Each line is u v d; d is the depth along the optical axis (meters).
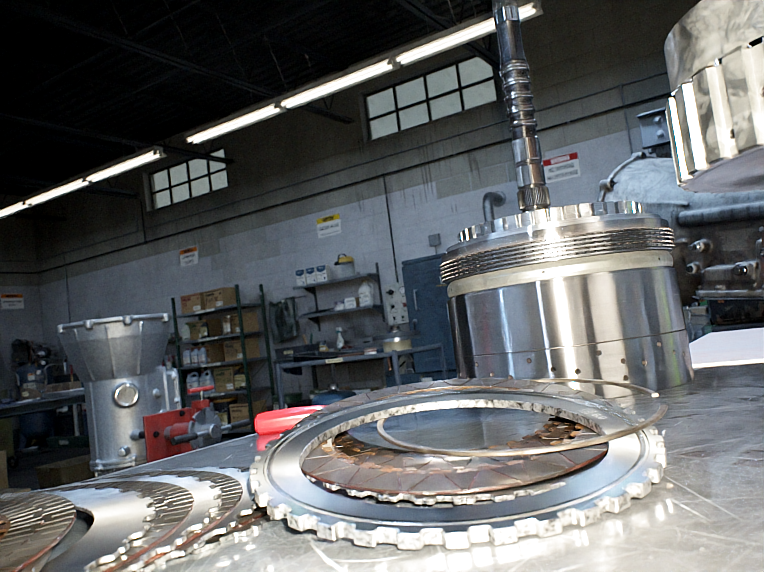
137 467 0.554
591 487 0.273
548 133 6.465
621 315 0.604
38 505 0.315
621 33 6.101
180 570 0.264
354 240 7.688
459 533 0.243
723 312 1.652
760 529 0.227
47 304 10.941
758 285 1.548
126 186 9.861
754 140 0.265
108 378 2.768
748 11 0.267
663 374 0.611
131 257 9.807
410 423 0.603
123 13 5.959
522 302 0.619
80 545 0.265
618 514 0.262
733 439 0.368
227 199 8.764
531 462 0.322
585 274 0.609
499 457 0.369
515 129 1.067
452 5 6.598
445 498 0.298
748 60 0.267
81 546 0.263
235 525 0.297
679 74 0.312
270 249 8.370
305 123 8.063
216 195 8.871
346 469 0.336
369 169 7.573
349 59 7.617
